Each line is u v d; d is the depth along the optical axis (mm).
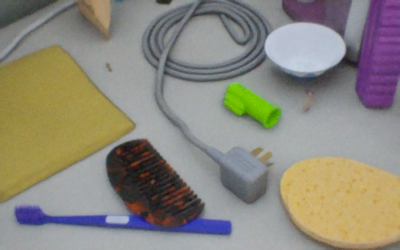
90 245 516
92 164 581
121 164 570
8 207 549
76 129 608
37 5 778
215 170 569
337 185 529
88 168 578
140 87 657
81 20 750
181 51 698
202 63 681
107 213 539
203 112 625
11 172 573
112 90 655
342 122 606
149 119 621
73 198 553
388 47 558
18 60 680
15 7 757
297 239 511
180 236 519
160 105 626
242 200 543
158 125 614
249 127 607
